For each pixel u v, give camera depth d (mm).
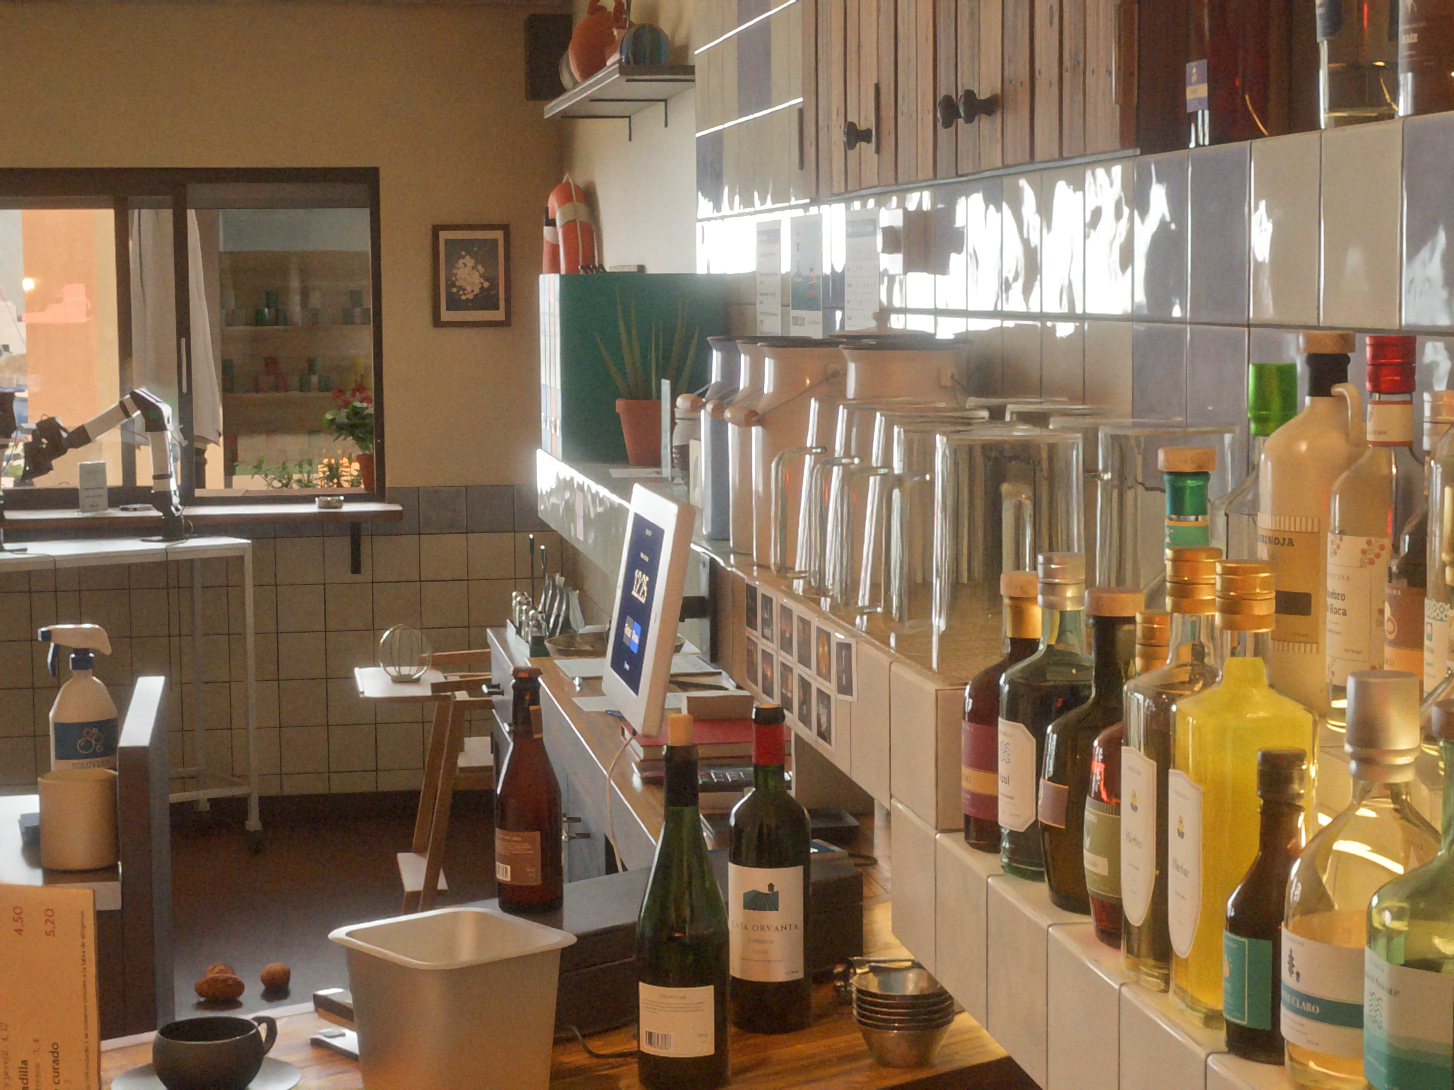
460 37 8459
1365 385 1980
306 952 6910
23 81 8255
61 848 3357
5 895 2181
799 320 4057
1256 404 1998
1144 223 2466
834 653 2397
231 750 8551
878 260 3528
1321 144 2050
